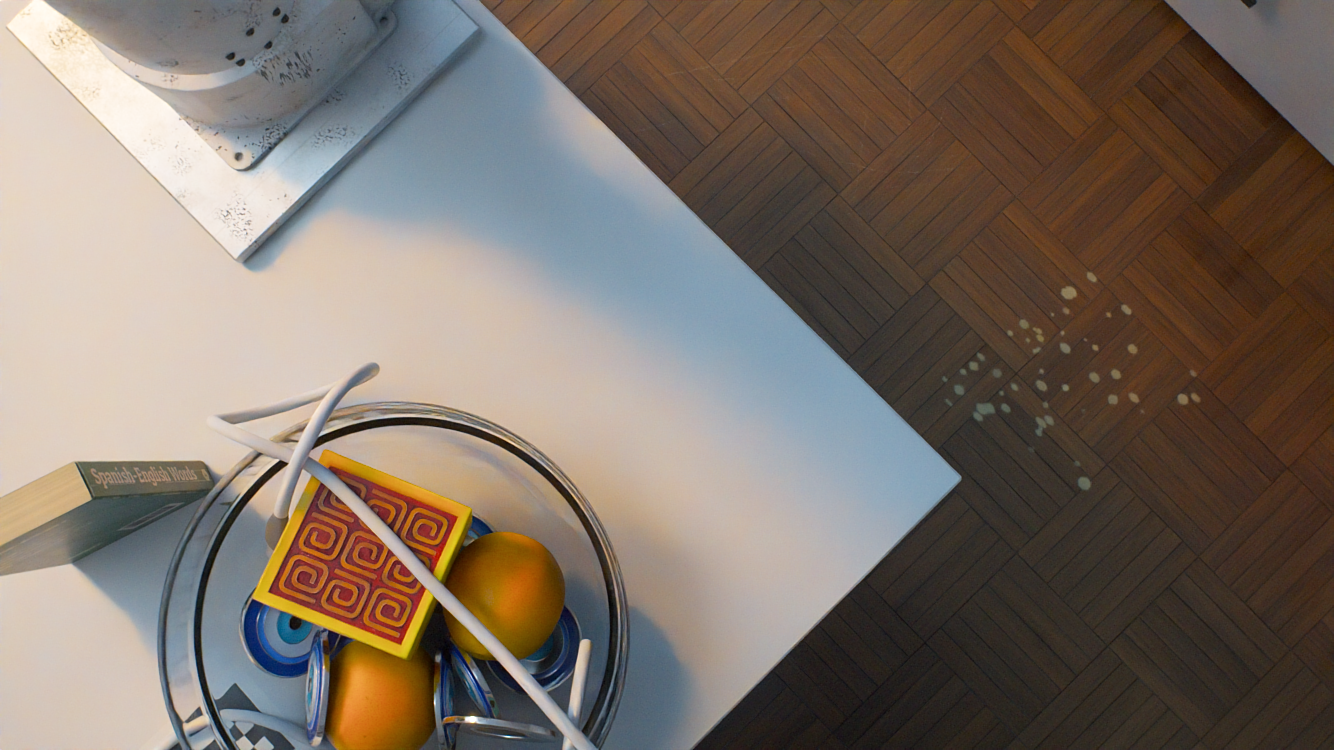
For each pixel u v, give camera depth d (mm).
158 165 695
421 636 625
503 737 635
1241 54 1418
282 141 696
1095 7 1474
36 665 686
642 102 1467
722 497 692
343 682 619
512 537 638
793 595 688
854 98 1467
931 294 1450
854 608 1425
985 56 1470
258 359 698
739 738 1415
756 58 1470
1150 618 1424
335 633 675
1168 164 1461
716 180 1460
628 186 705
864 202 1458
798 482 693
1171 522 1431
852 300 1450
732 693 685
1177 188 1459
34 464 694
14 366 698
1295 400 1441
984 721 1416
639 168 705
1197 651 1421
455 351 698
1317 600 1425
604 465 693
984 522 1432
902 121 1465
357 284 701
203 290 701
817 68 1470
